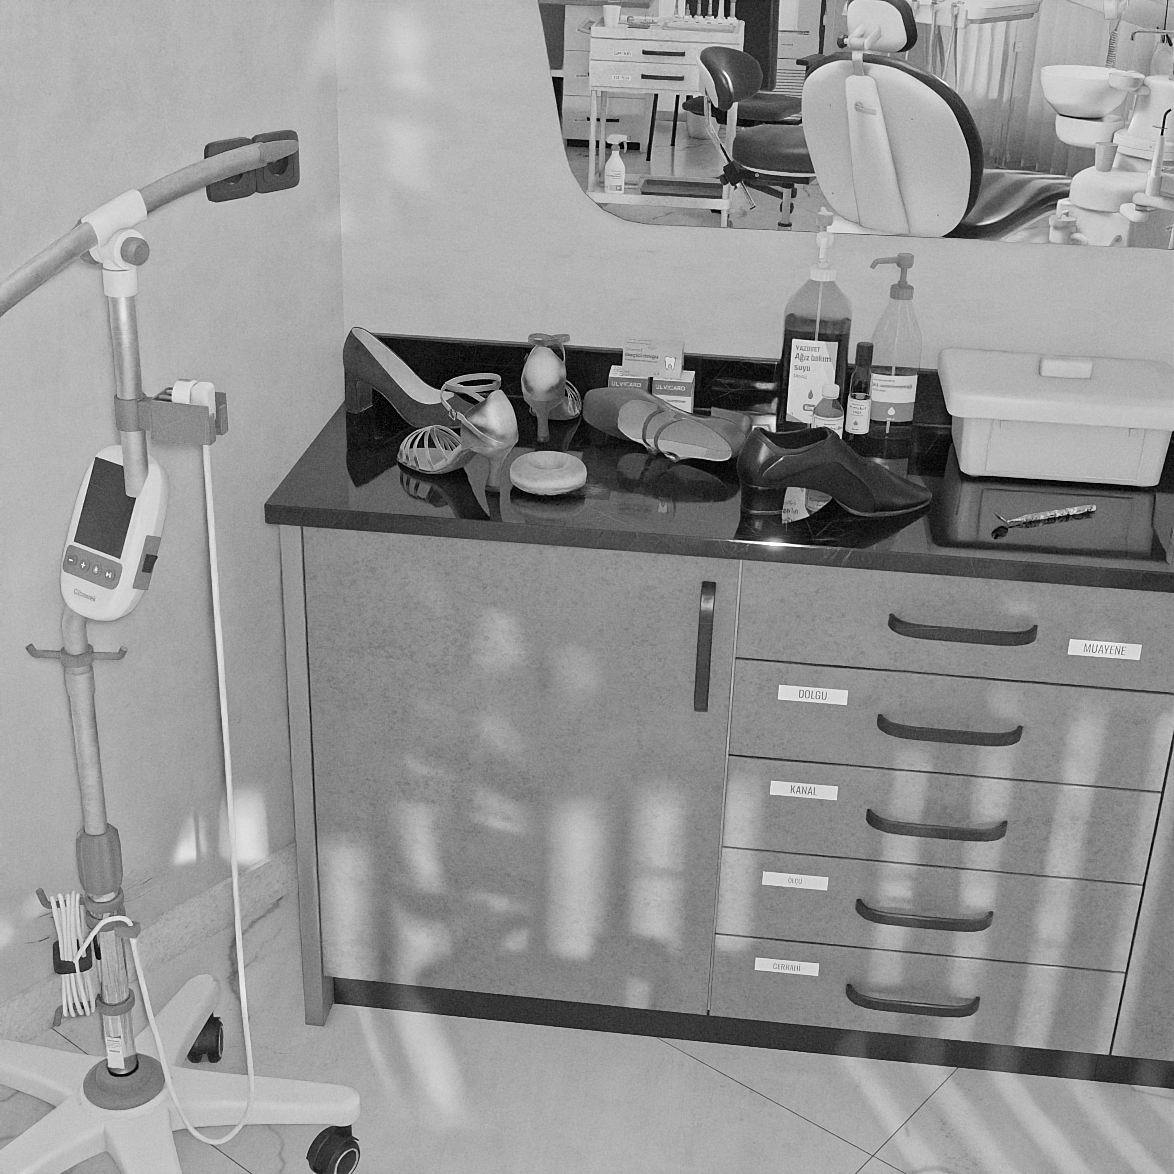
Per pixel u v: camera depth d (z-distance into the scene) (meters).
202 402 1.857
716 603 2.305
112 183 2.324
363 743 2.464
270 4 2.439
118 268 1.812
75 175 2.276
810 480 2.302
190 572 2.636
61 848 2.596
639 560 2.292
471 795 2.478
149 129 2.344
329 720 2.455
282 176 2.536
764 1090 2.593
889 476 2.332
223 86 2.418
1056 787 2.359
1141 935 2.441
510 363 2.703
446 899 2.560
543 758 2.438
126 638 2.576
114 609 1.937
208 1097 2.312
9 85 2.163
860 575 2.263
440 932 2.586
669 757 2.412
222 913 2.896
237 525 2.683
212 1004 2.552
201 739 2.757
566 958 2.578
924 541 2.256
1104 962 2.467
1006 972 2.494
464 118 2.575
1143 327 2.582
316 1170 2.387
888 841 2.426
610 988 2.592
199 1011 2.500
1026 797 2.371
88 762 2.083
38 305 2.290
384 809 2.506
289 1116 2.338
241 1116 2.322
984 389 2.408
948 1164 2.463
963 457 2.456
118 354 1.855
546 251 2.645
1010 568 2.212
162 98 2.346
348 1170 2.393
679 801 2.440
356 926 2.601
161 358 2.474
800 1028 2.654
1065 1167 2.464
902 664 2.309
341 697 2.436
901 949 2.500
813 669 2.328
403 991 2.718
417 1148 2.463
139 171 2.352
